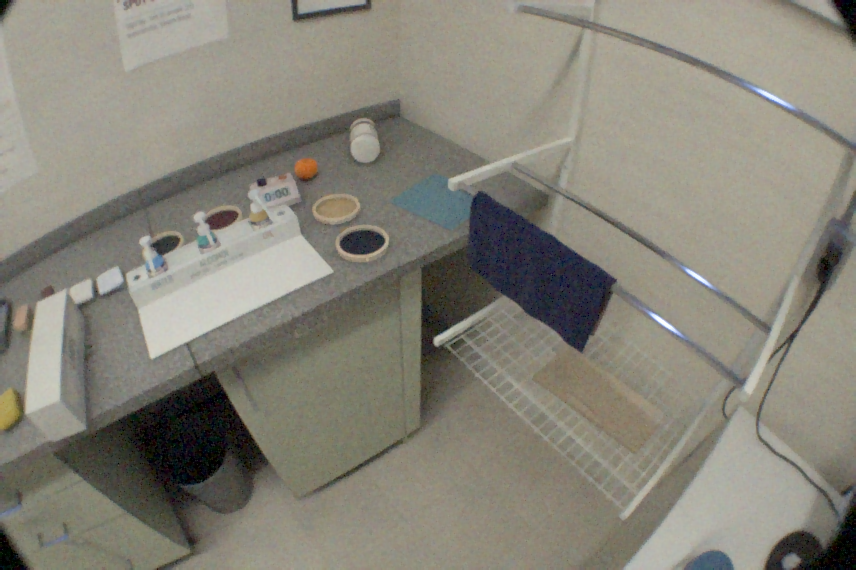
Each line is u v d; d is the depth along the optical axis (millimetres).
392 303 998
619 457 1273
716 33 571
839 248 479
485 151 1251
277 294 807
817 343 605
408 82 1397
